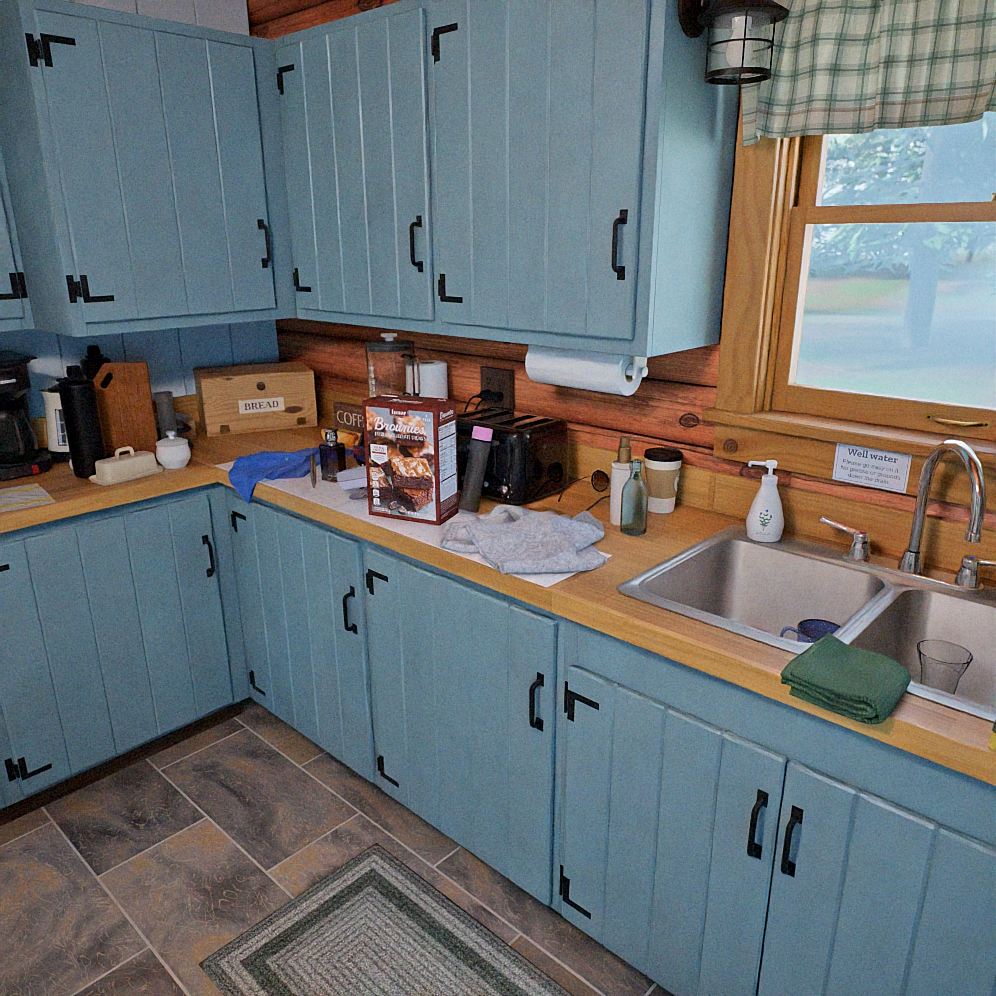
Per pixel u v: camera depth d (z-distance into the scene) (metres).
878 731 1.139
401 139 1.952
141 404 2.364
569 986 1.739
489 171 1.787
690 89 1.559
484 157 1.788
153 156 2.060
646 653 1.455
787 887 1.338
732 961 1.459
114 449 2.390
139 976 1.768
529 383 2.299
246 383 2.702
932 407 1.628
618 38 1.501
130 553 2.237
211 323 2.292
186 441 2.340
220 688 2.546
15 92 1.927
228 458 2.446
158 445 2.305
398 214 2.021
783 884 1.342
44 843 2.158
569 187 1.652
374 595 1.979
